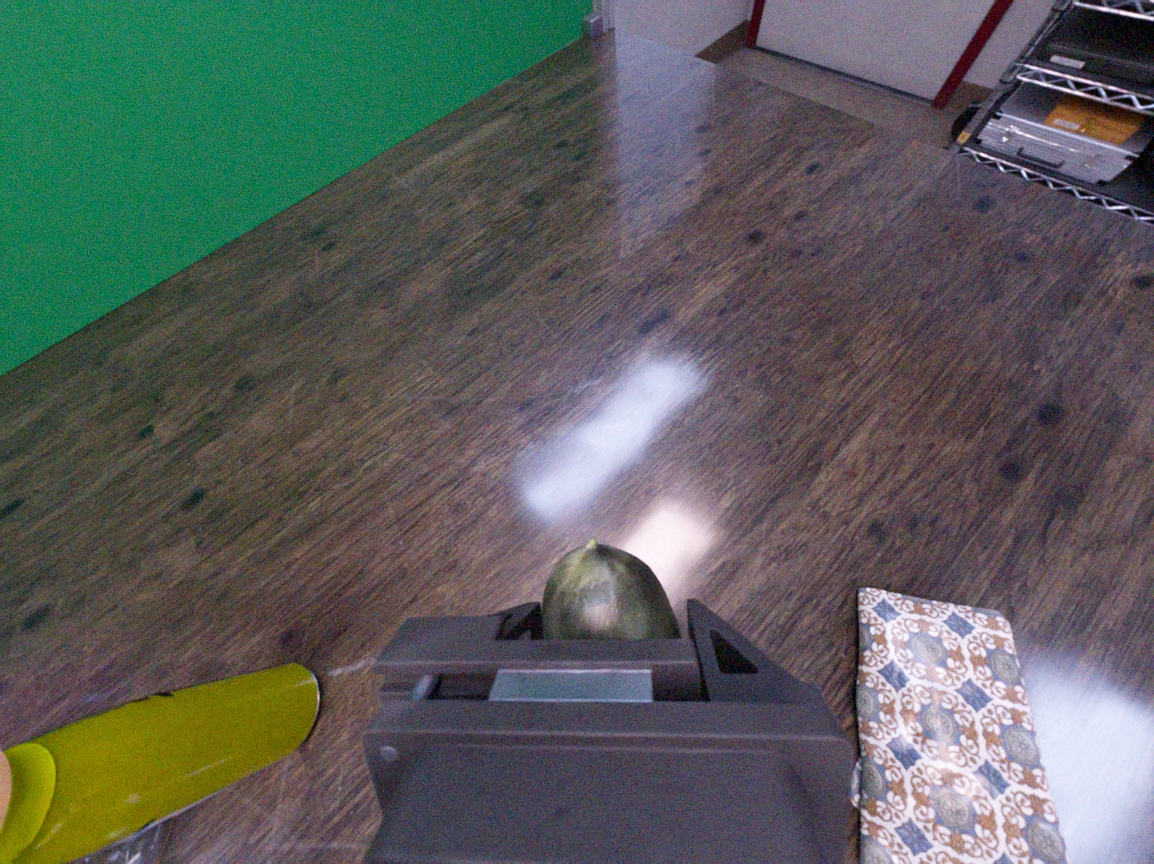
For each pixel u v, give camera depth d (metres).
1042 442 0.334
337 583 0.340
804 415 0.365
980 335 0.383
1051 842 0.203
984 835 0.210
